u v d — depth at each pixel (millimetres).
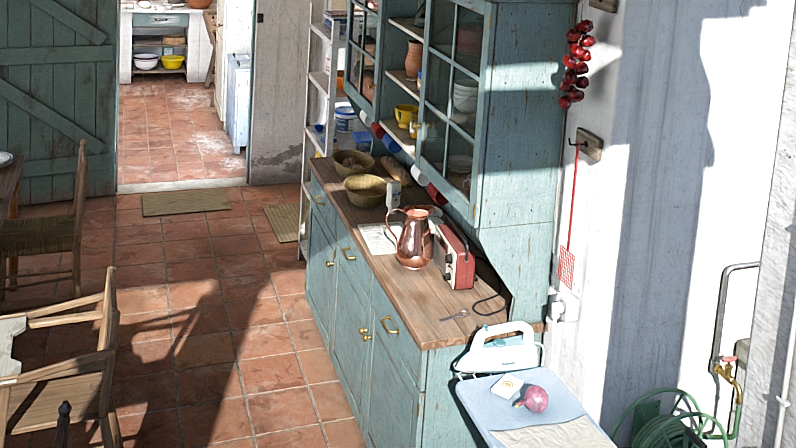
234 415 3584
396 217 3671
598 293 2606
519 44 2667
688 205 2691
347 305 3627
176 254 5027
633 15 2492
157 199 5800
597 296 2606
